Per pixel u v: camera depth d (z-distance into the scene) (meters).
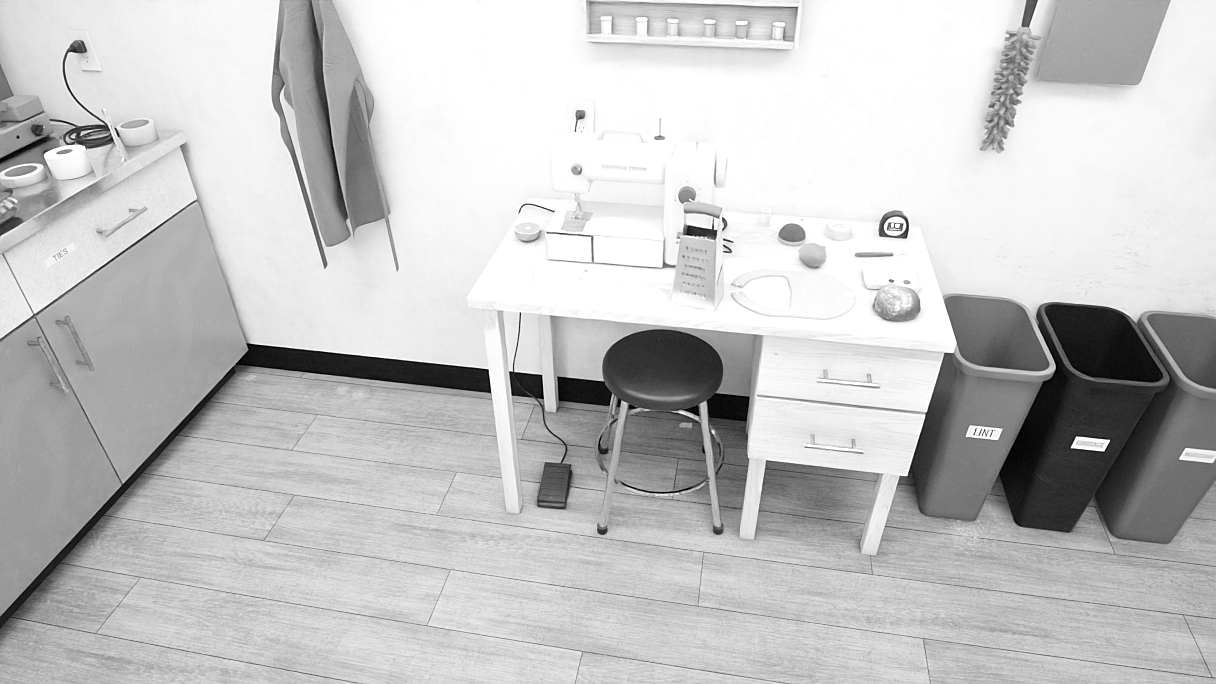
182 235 2.375
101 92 2.302
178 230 2.355
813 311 1.725
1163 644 1.874
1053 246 2.043
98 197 2.043
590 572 2.079
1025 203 1.991
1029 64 1.801
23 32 2.233
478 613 1.978
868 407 1.801
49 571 2.083
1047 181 1.949
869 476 2.357
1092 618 1.939
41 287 1.897
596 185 2.186
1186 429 1.876
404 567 2.099
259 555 2.135
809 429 1.861
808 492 2.306
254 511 2.268
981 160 1.950
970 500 2.153
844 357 1.725
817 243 1.992
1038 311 2.074
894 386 1.745
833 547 2.137
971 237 2.071
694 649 1.888
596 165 1.795
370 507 2.277
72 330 1.953
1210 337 2.056
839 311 1.724
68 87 2.185
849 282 1.833
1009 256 2.082
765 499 2.286
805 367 1.760
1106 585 2.019
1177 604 1.966
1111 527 2.153
